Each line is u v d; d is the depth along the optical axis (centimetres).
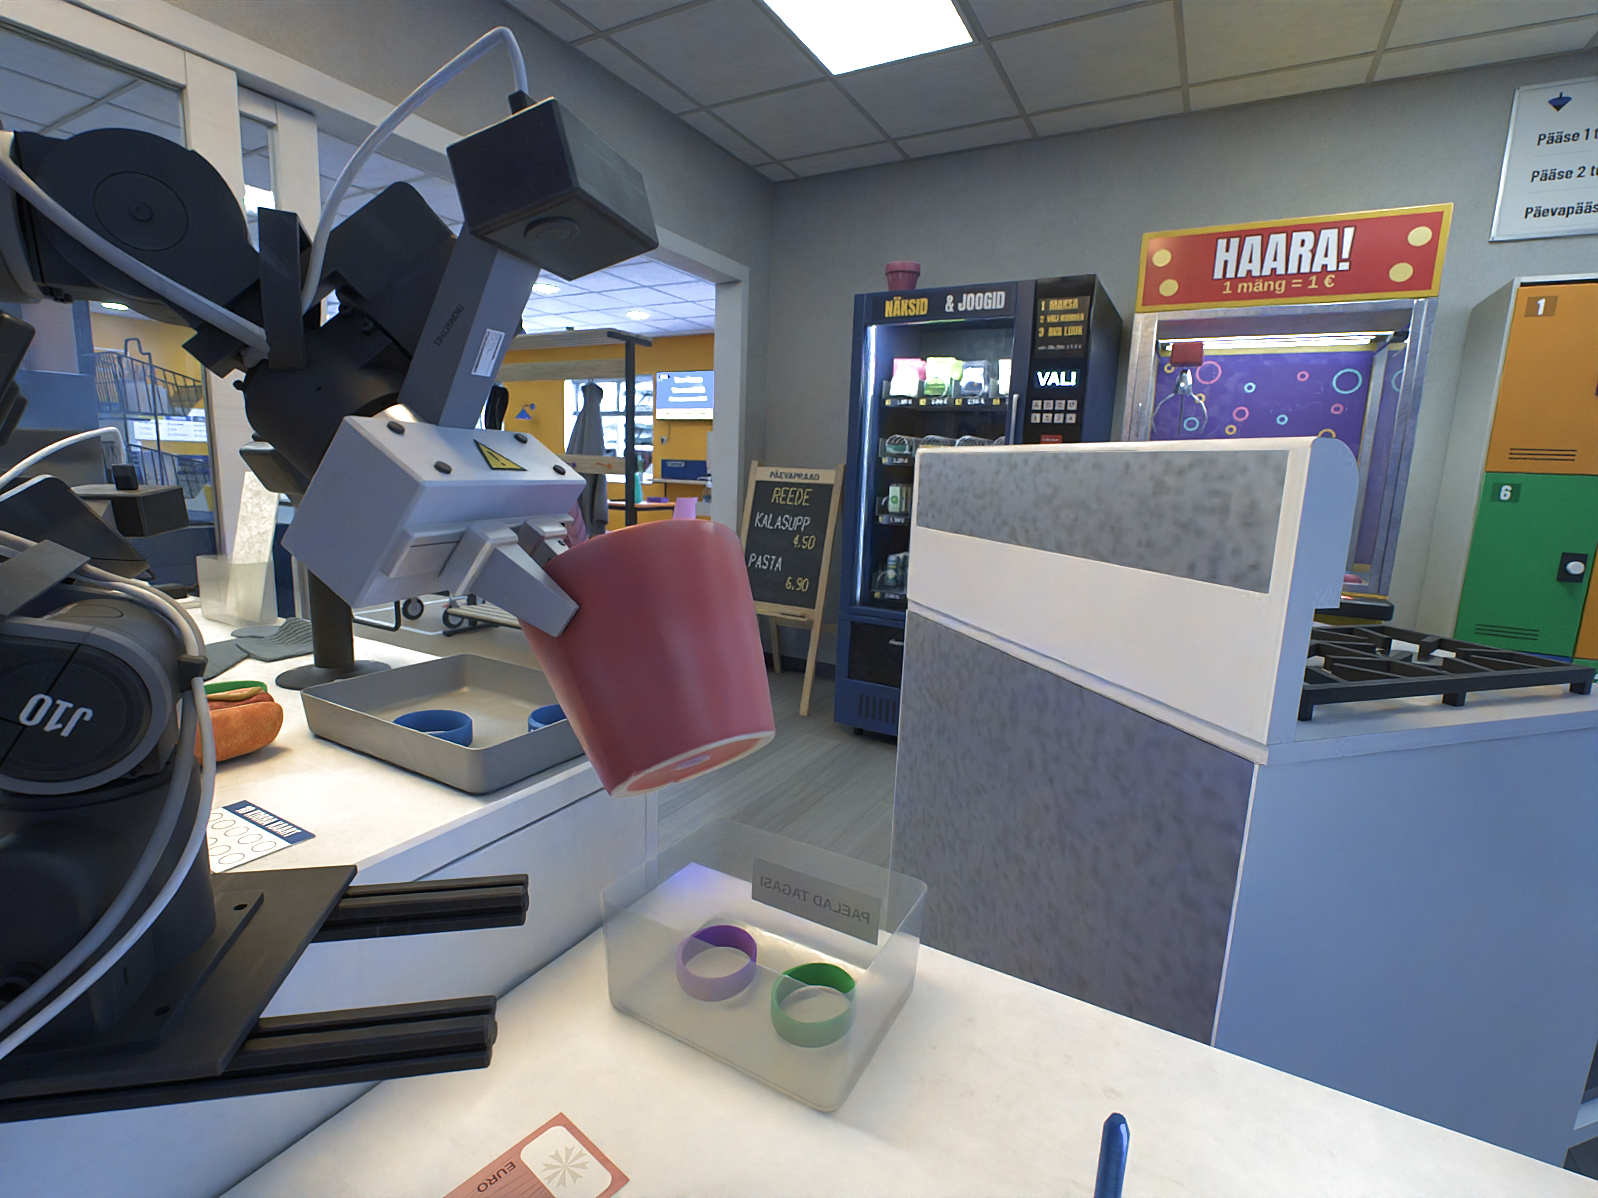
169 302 26.2
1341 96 272.8
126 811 28.4
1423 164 264.1
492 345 30.1
